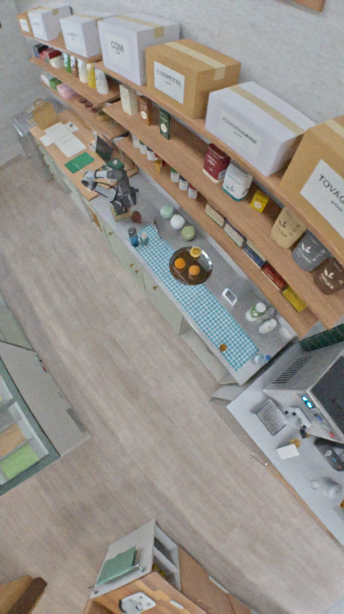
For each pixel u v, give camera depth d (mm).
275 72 651
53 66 1502
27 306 2669
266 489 2194
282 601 1750
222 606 1453
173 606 1156
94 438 2321
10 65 2030
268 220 1075
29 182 3155
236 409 1577
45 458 1513
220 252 1842
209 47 729
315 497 1400
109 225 1923
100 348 2564
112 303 2693
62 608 1688
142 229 1914
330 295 986
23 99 2553
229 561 1963
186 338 2498
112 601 1157
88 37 917
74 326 2620
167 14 719
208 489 2201
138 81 904
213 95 689
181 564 1648
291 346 1712
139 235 1899
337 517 1344
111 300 2702
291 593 1782
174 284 1797
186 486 2209
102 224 2201
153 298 2426
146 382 2483
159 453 2297
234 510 2136
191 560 1850
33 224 2958
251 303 1770
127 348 2570
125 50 796
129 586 1208
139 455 2288
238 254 1359
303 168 633
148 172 1508
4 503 2068
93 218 2654
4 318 2263
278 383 1434
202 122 846
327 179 590
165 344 2588
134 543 1802
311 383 1052
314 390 1022
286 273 1007
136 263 2024
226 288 1671
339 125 549
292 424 1195
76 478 2202
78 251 2855
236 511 2133
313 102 635
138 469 2249
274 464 1476
